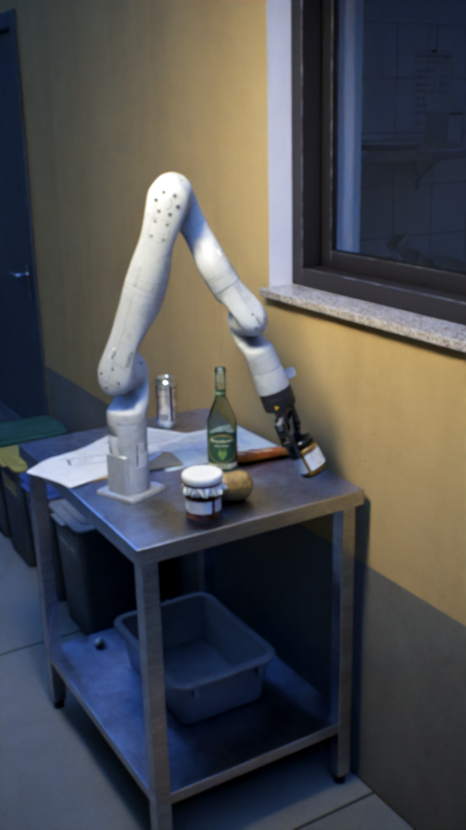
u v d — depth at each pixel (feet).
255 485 7.268
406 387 6.605
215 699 7.820
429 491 6.582
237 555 9.389
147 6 9.032
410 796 7.439
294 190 7.793
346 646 7.557
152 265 6.330
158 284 6.416
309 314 7.515
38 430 12.929
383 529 7.142
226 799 7.836
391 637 7.291
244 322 6.476
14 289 14.594
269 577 8.878
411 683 7.163
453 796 6.940
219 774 7.185
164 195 6.099
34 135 12.528
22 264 14.006
